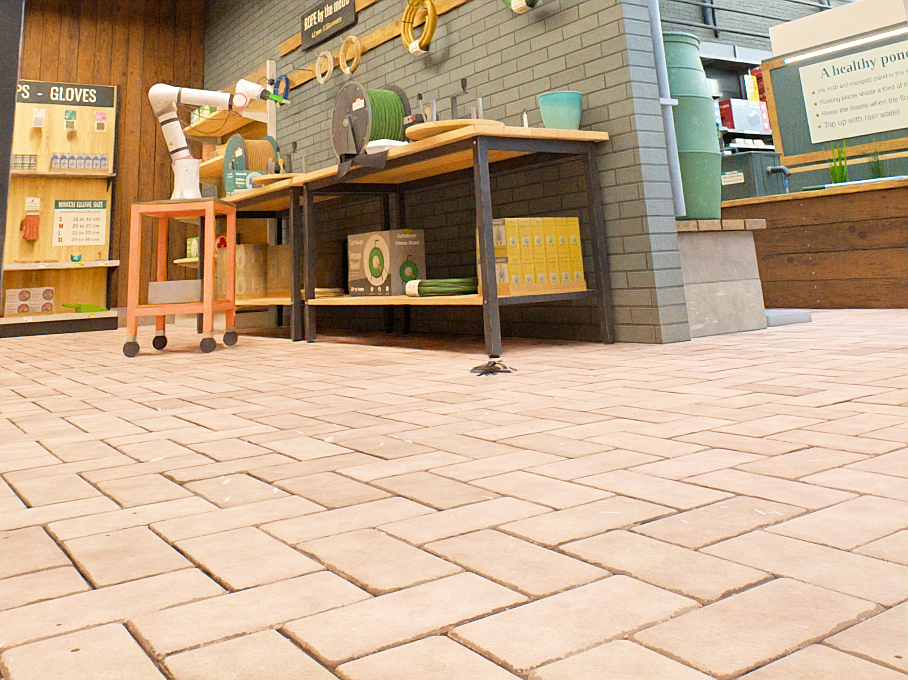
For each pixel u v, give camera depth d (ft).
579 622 2.344
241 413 6.493
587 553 2.903
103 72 24.192
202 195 24.730
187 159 13.772
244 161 17.906
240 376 9.120
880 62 17.629
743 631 2.229
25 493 4.218
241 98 14.300
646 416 5.439
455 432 5.243
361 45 16.781
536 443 4.781
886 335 9.748
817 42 18.941
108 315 21.496
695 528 3.117
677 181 11.050
